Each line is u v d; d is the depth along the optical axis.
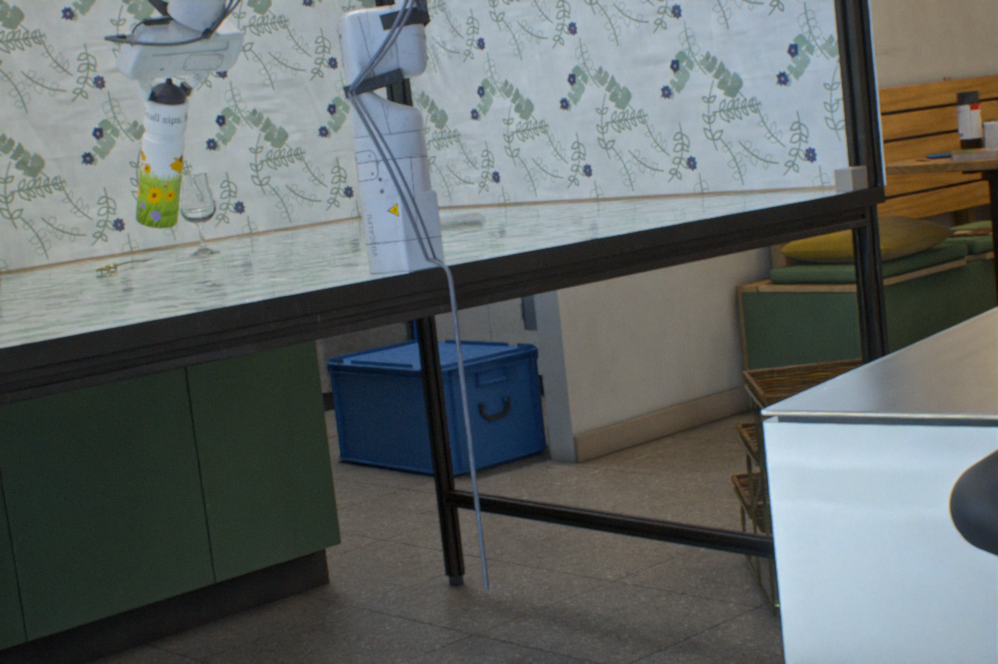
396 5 2.080
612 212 2.778
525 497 4.468
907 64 5.909
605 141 3.154
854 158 2.677
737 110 2.895
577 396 4.830
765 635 3.113
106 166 3.153
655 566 3.662
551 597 3.517
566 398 4.814
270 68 3.385
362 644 3.339
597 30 3.120
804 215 2.558
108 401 3.364
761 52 2.833
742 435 3.410
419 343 3.630
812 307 5.081
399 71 2.068
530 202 3.343
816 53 2.746
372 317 2.051
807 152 2.795
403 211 2.072
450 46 3.449
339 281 2.049
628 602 3.420
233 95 3.330
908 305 5.139
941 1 6.047
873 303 2.694
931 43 6.008
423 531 4.219
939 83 5.987
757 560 3.404
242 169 3.348
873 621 0.815
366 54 2.054
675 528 3.126
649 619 3.291
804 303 5.101
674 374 5.109
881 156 2.681
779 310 5.178
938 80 6.042
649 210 2.723
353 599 3.671
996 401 0.787
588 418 4.863
